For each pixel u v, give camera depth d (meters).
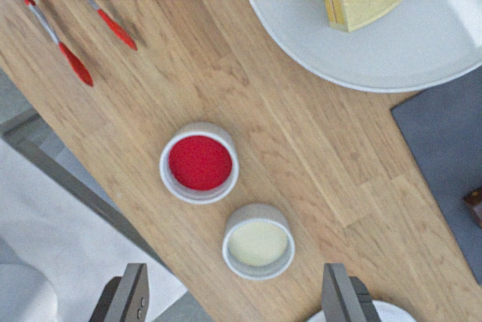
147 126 0.496
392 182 0.528
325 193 0.532
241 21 0.453
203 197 0.489
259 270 0.535
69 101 0.484
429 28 0.354
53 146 1.306
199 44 0.461
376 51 0.361
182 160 0.488
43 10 0.446
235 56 0.467
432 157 0.506
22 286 0.685
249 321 0.610
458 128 0.492
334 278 0.154
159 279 0.727
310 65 0.359
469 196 0.520
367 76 0.368
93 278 0.724
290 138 0.504
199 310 1.746
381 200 0.537
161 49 0.463
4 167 0.644
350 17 0.289
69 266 0.714
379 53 0.362
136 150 0.507
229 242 0.531
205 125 0.478
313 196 0.534
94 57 0.465
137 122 0.494
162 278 0.726
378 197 0.535
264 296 0.593
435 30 0.355
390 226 0.552
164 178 0.471
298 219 0.546
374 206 0.540
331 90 0.482
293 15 0.349
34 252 0.703
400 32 0.355
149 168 0.517
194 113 0.491
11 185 0.656
